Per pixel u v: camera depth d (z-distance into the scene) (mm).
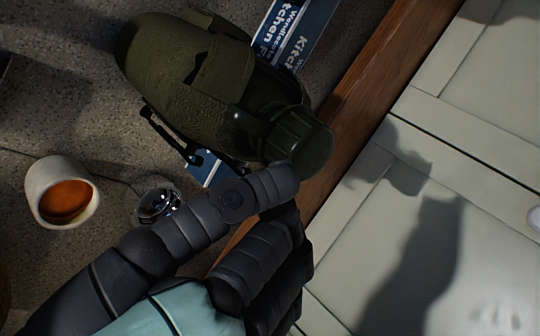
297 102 338
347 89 508
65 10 308
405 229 528
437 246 499
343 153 564
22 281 414
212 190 137
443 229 500
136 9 345
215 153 349
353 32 554
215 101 256
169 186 442
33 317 113
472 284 464
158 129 319
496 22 531
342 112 509
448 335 462
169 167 469
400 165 556
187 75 245
